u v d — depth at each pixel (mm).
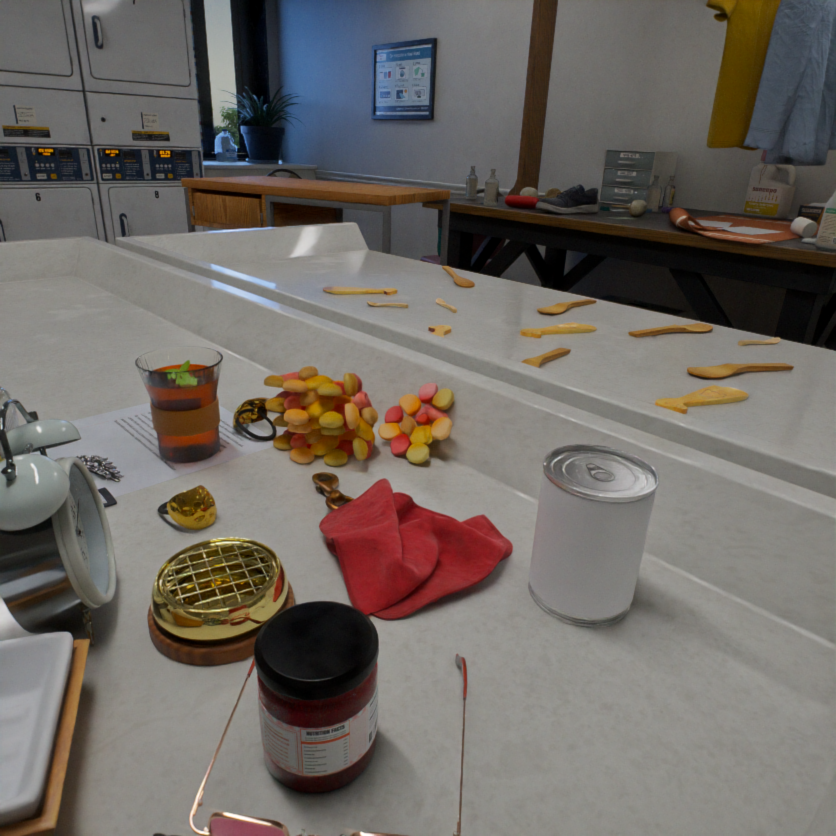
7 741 335
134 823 321
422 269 1759
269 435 733
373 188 2571
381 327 911
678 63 3028
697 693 413
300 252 1870
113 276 1366
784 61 2046
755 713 400
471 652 439
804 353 1144
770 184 2706
